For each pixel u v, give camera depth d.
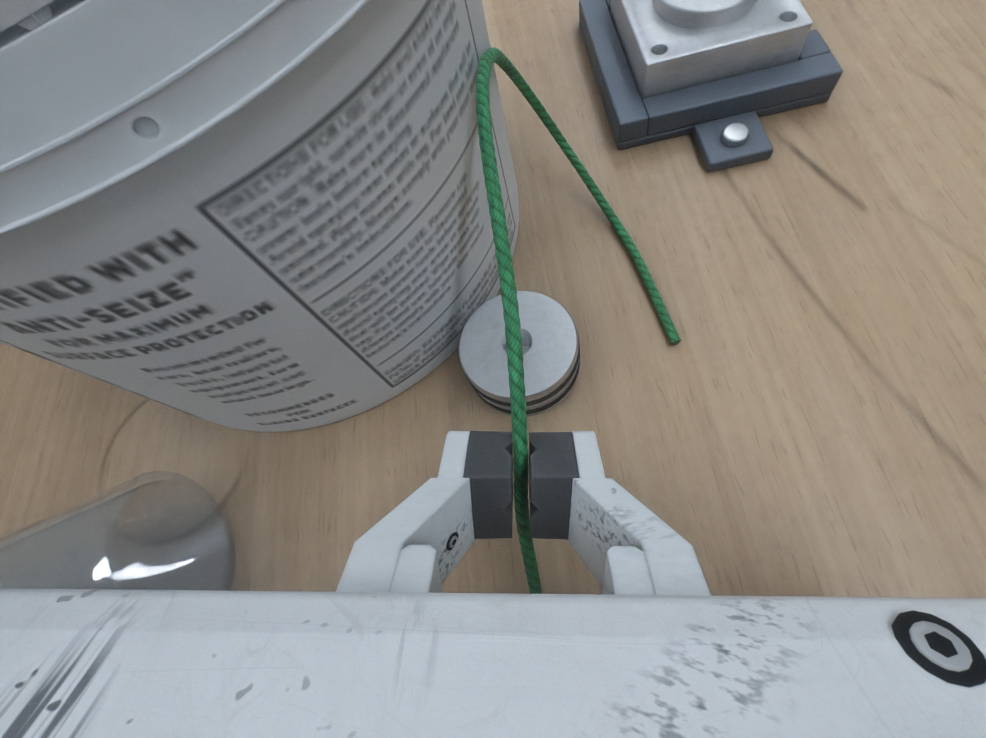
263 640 0.054
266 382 0.131
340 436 0.166
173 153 0.073
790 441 0.140
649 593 0.067
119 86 0.060
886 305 0.151
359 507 0.155
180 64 0.062
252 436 0.172
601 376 0.158
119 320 0.096
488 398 0.147
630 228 0.178
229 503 0.163
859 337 0.148
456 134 0.116
